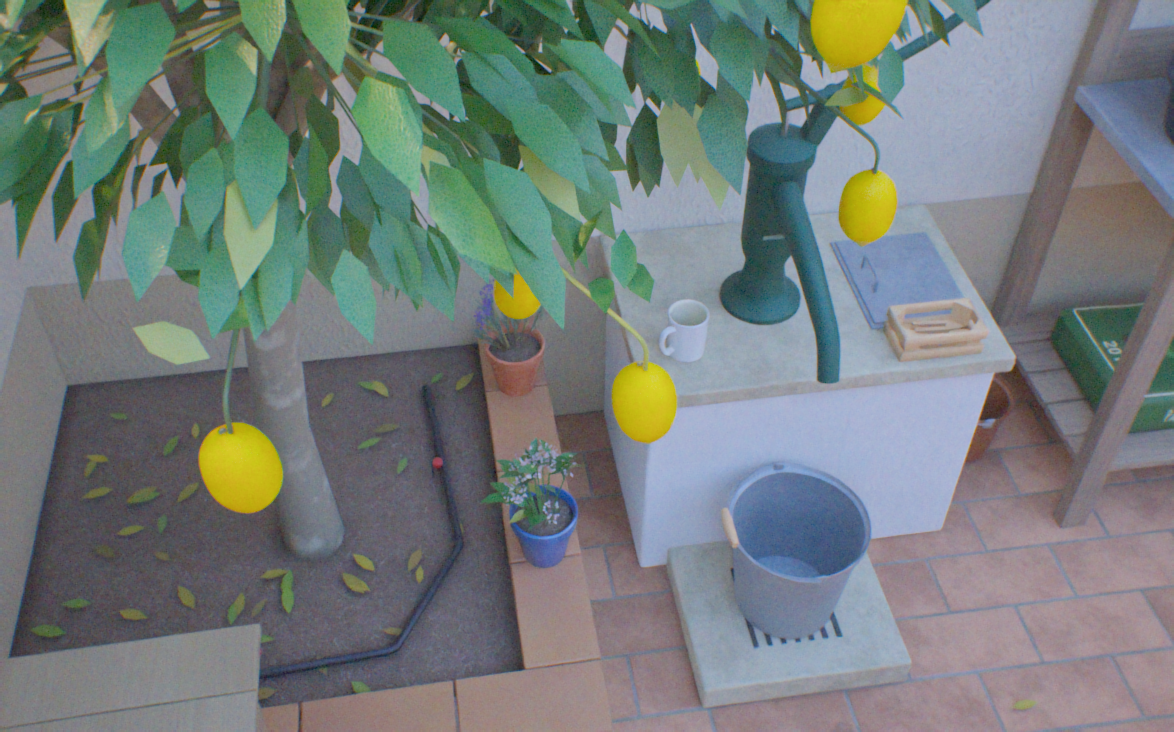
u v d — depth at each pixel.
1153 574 2.744
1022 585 2.717
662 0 0.931
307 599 2.334
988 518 2.851
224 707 1.587
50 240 2.488
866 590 2.615
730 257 2.633
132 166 2.402
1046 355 2.949
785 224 2.230
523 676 2.145
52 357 2.672
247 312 0.807
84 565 2.391
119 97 0.751
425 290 0.942
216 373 2.772
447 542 2.431
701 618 2.560
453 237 0.791
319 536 2.371
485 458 2.597
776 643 2.519
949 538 2.807
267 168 0.818
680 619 2.623
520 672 2.150
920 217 2.737
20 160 0.891
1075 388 2.870
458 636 2.279
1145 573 2.746
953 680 2.545
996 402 2.962
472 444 2.620
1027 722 2.481
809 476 2.520
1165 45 2.533
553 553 2.271
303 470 2.259
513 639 2.279
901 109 2.603
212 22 0.985
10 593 2.292
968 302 2.442
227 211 0.800
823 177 2.693
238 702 1.592
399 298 2.732
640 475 2.586
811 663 2.486
